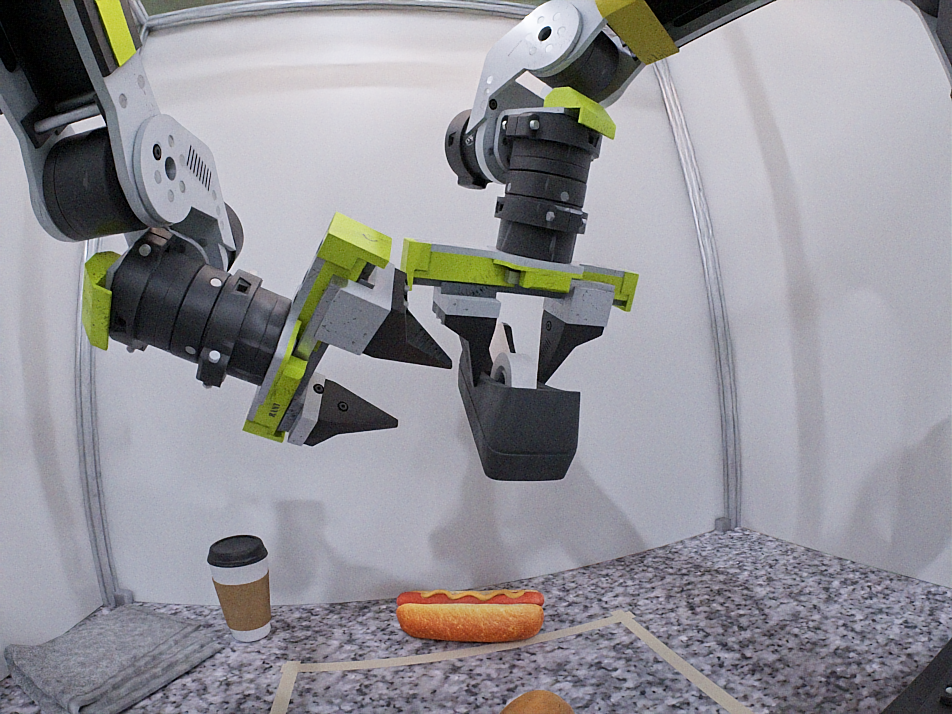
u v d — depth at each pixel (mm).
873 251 340
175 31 496
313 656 346
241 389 473
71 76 127
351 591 470
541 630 381
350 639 381
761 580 387
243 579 363
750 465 545
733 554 472
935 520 262
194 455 453
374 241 202
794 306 461
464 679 311
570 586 473
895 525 309
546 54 235
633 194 599
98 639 291
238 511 456
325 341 220
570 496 532
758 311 524
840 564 362
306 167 514
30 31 101
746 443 555
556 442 266
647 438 561
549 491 528
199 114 493
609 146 602
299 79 525
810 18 339
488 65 273
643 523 548
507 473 268
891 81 269
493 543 508
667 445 566
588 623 382
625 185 599
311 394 281
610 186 593
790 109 413
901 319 314
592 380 554
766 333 512
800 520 446
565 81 250
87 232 159
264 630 373
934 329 276
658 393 571
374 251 196
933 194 258
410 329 245
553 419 263
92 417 424
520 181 267
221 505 453
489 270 287
